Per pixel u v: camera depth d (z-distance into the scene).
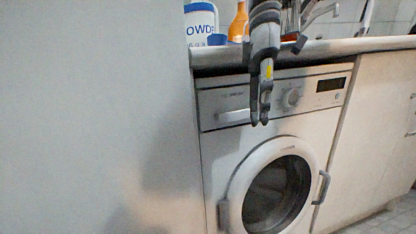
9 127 0.347
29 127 0.358
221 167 0.611
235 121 0.554
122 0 0.330
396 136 0.880
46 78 0.337
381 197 1.098
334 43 0.514
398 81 0.722
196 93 0.485
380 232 1.147
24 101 0.340
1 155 0.360
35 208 0.422
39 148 0.377
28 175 0.390
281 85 0.559
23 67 0.321
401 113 0.817
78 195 0.444
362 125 0.756
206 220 0.689
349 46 0.536
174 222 0.583
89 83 0.362
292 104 0.579
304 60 0.590
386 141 0.867
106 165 0.438
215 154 0.582
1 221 0.409
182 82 0.421
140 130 0.432
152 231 0.568
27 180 0.394
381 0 1.151
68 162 0.407
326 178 0.726
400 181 1.098
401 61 0.682
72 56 0.337
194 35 0.486
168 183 0.517
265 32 0.342
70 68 0.343
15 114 0.343
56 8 0.306
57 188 0.421
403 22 1.284
